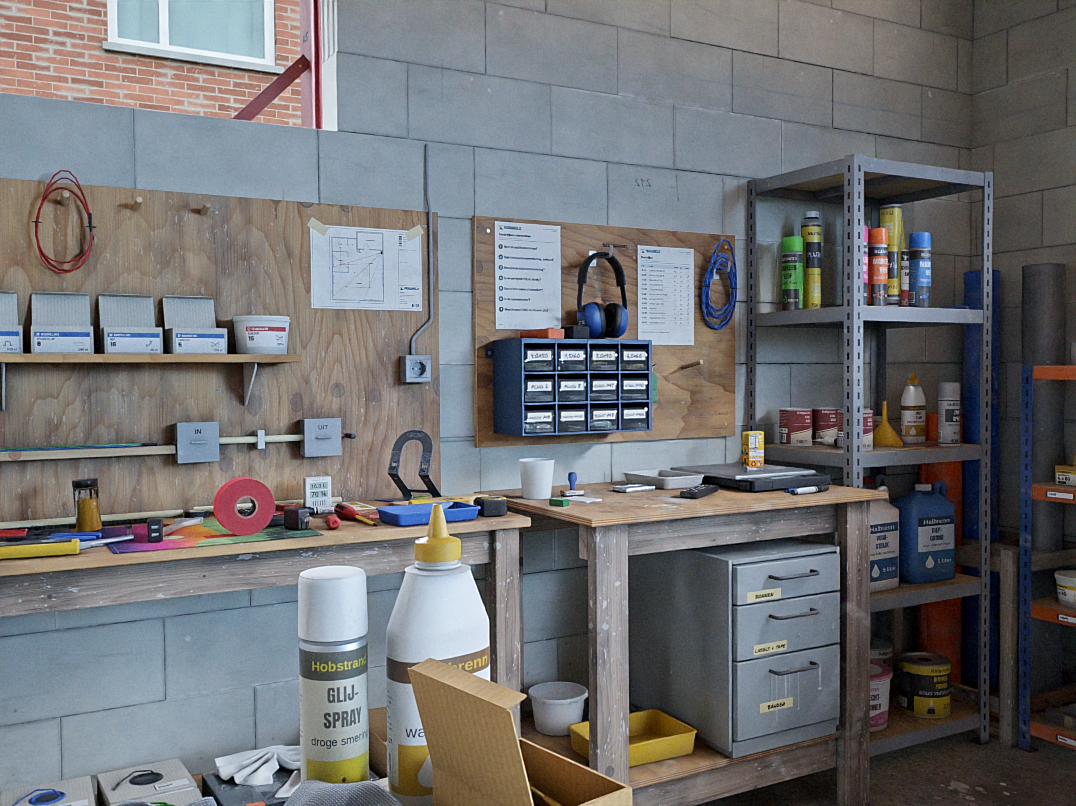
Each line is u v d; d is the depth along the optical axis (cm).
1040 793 279.7
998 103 363.6
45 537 195.8
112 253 228.8
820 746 267.9
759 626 250.4
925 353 365.0
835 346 342.9
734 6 317.5
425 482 249.3
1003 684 315.1
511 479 282.8
